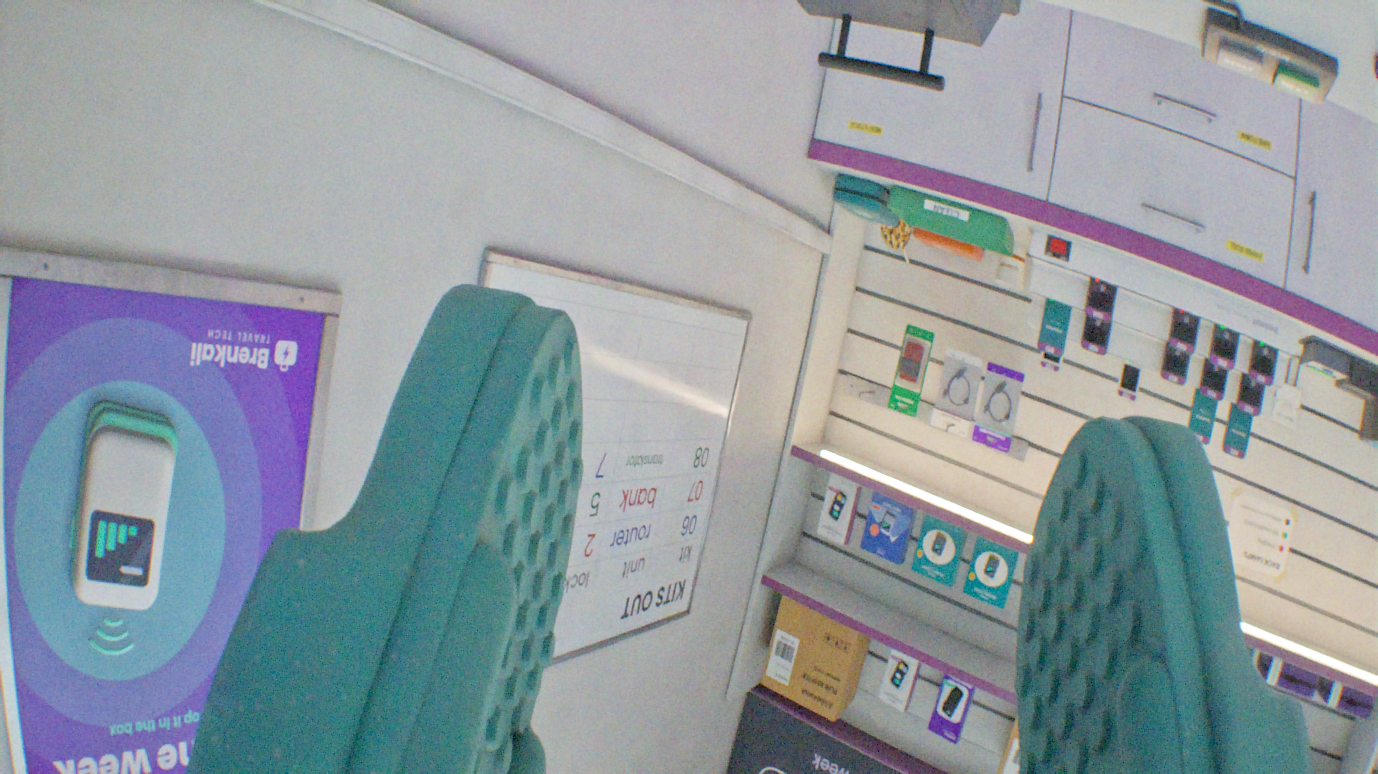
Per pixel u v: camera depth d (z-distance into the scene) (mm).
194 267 730
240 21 707
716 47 1469
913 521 2007
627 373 1439
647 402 1514
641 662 1740
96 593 663
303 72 794
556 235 1222
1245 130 1307
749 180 1679
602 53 1212
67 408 610
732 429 1858
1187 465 54
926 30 437
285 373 853
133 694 716
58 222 574
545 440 62
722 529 1931
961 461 2079
